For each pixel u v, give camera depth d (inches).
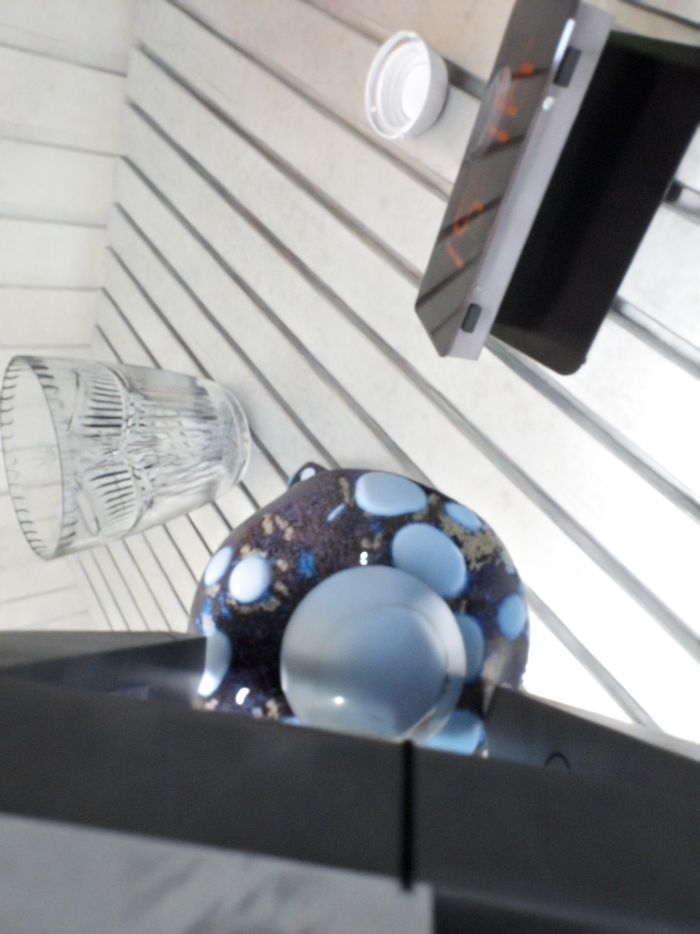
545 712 4.06
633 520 12.42
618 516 12.64
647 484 12.13
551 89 9.85
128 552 32.07
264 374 21.14
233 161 20.91
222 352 22.92
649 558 12.29
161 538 28.81
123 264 28.70
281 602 5.19
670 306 11.43
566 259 12.66
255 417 21.86
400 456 17.27
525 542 14.33
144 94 24.75
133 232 26.99
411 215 15.61
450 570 5.33
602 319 12.28
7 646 2.35
